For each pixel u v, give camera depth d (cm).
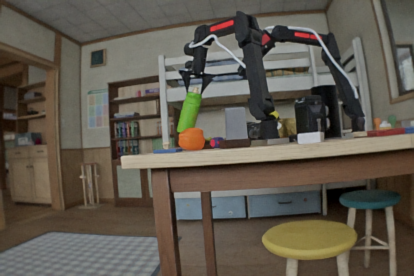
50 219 285.9
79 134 395.1
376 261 133.7
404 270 115.0
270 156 66.9
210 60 271.6
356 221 211.9
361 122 80.0
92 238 220.4
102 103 395.3
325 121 85.4
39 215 303.5
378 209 233.4
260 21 362.2
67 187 353.0
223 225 249.5
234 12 354.0
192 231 237.2
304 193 251.2
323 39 111.8
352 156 69.8
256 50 90.8
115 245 203.5
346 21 278.0
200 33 108.9
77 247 196.3
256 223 246.6
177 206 270.5
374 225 193.6
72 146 375.1
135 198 351.2
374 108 236.9
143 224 267.0
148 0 303.7
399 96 197.1
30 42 292.5
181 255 182.0
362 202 109.1
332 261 146.4
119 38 395.4
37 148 358.0
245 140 76.2
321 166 71.2
